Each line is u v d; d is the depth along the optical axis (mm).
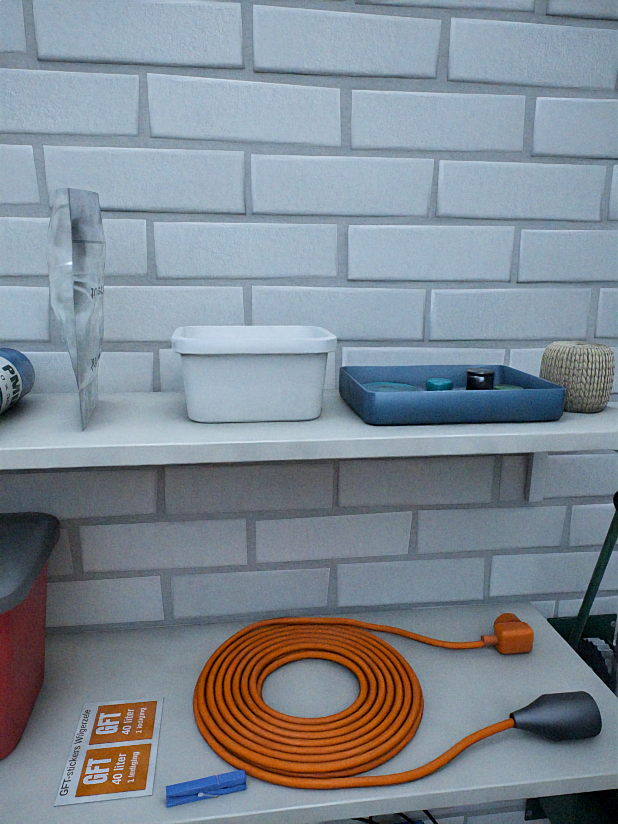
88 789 570
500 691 708
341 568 846
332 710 674
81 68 662
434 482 835
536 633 819
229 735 619
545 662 761
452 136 732
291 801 562
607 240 788
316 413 623
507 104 732
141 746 619
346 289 756
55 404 676
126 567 801
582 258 789
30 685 652
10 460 525
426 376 753
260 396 604
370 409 600
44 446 528
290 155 712
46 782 579
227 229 720
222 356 586
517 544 877
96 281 578
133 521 790
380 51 697
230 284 737
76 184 684
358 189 730
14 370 628
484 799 584
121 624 822
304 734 618
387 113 715
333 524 830
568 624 912
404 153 730
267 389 603
